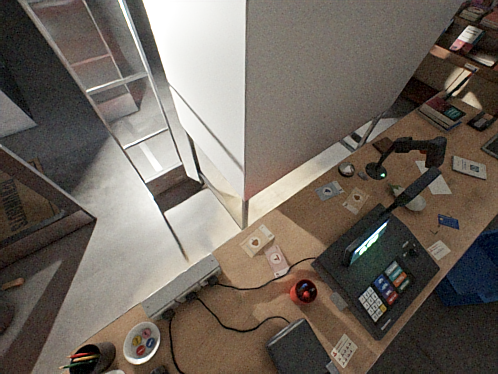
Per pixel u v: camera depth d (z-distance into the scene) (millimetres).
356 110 1363
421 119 1454
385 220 843
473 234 1065
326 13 676
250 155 974
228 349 804
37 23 941
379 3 797
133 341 800
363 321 831
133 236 1914
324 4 648
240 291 901
